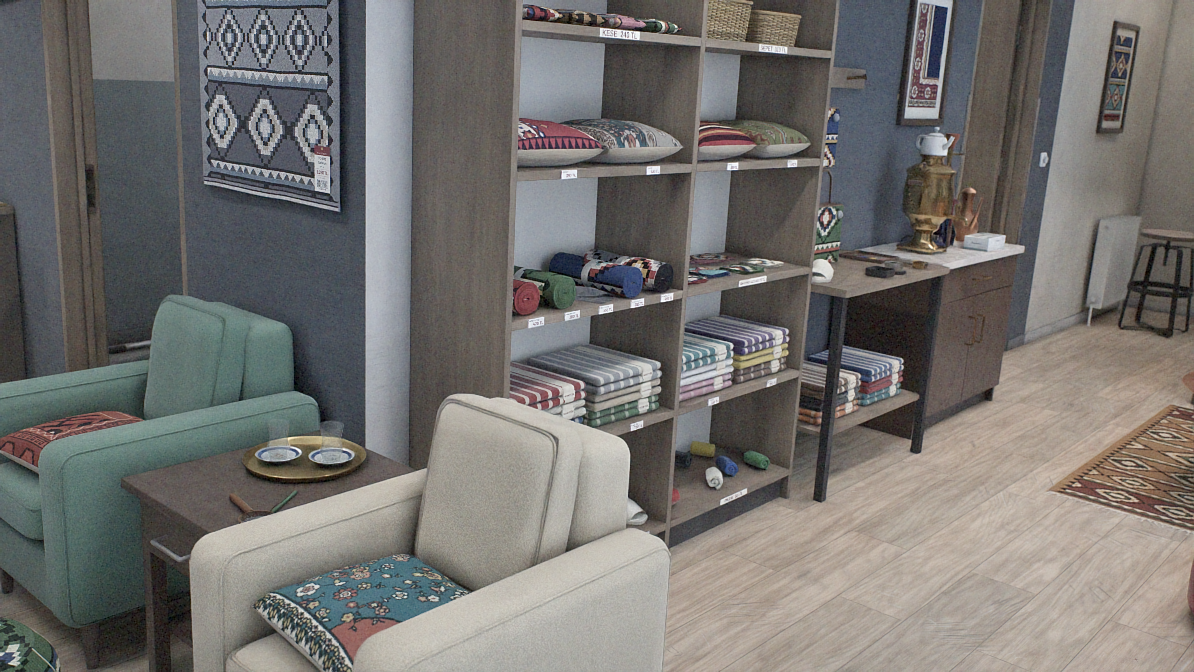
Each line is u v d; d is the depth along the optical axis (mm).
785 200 3819
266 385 2967
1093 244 7380
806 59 3684
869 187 4805
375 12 2686
